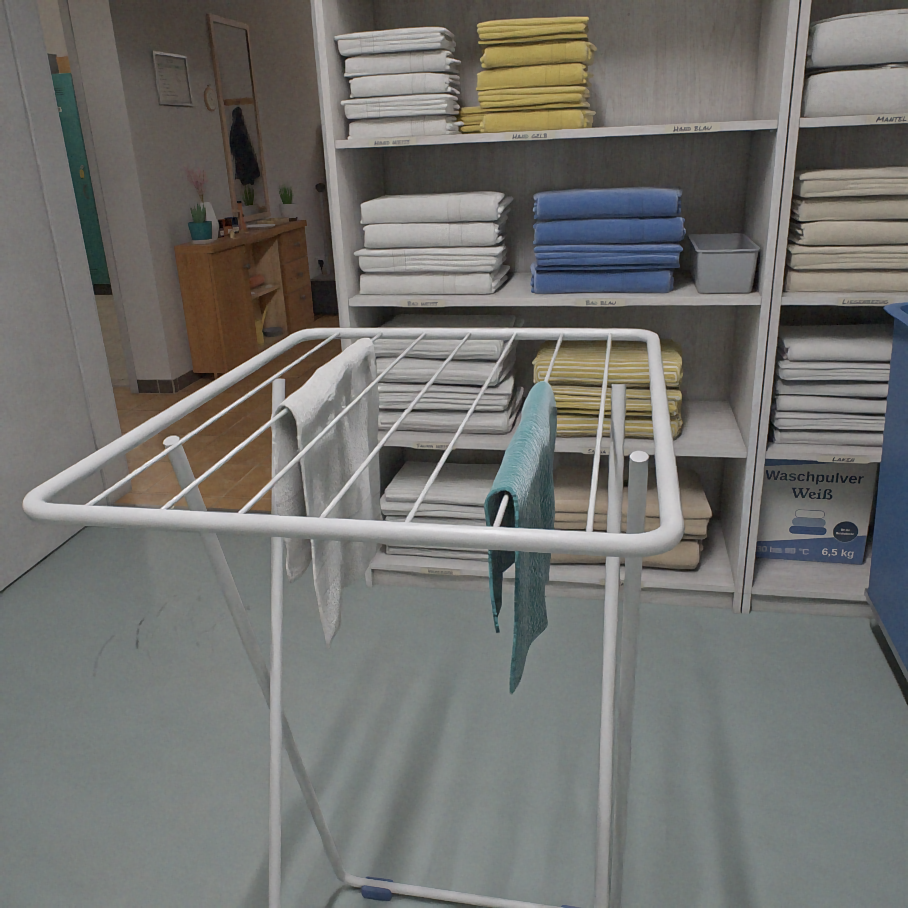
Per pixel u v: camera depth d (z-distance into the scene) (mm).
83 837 1503
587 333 1086
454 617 2140
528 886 1363
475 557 2249
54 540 2588
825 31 1656
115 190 3903
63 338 2611
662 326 2276
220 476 3134
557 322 2332
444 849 1442
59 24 7045
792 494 2121
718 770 1590
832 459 1903
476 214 1929
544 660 1948
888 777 1554
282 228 4925
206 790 1600
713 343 2264
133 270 4032
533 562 687
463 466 2375
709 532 2356
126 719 1811
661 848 1424
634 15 2022
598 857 942
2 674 1990
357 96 1889
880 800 1503
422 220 1970
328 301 5972
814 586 2057
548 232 1907
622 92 2088
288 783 1608
